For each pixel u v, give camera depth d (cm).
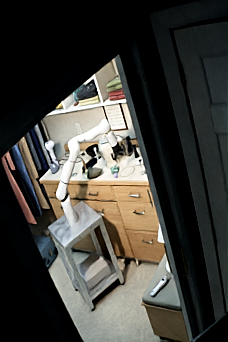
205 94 157.7
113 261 340.7
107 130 299.0
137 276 355.2
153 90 169.7
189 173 183.5
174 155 185.5
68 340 119.6
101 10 139.0
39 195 409.4
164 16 150.8
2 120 98.8
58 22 119.0
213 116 160.3
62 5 120.4
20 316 104.0
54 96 116.6
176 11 146.4
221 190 176.9
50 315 113.0
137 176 314.5
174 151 184.3
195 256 210.2
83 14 129.9
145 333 293.6
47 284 112.8
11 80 102.9
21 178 387.9
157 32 156.5
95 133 298.0
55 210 400.9
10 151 376.5
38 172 406.8
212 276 208.5
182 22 147.9
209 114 161.3
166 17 150.6
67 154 415.7
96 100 325.7
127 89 162.8
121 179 321.2
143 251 348.9
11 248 102.3
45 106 113.2
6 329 99.1
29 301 107.5
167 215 191.4
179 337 262.5
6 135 100.3
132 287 345.4
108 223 358.5
